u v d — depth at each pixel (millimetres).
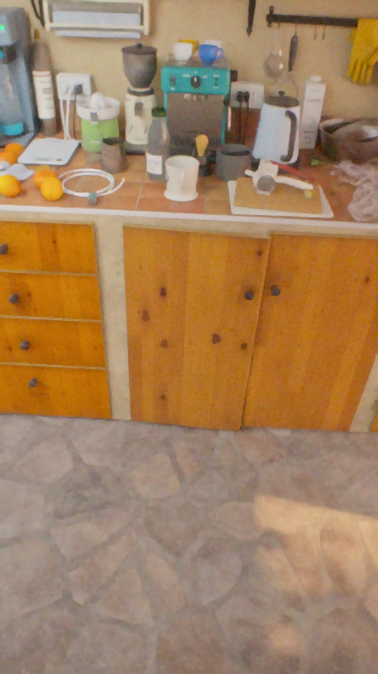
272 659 1426
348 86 1888
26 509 1760
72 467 1901
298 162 1777
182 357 1807
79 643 1442
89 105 1773
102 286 1665
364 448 2011
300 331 1725
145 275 1603
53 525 1720
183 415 2000
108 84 1919
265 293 1632
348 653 1443
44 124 1920
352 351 1772
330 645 1458
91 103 1753
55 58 1868
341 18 1716
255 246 1500
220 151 1690
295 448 2002
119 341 1813
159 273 1593
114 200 1546
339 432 2070
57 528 1713
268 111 1654
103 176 1680
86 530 1709
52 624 1477
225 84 1625
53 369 1887
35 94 1904
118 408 2038
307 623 1505
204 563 1637
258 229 1512
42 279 1633
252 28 1780
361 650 1449
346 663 1422
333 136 1751
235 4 1735
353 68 1848
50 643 1438
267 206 1504
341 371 1834
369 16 1739
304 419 2005
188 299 1645
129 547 1670
